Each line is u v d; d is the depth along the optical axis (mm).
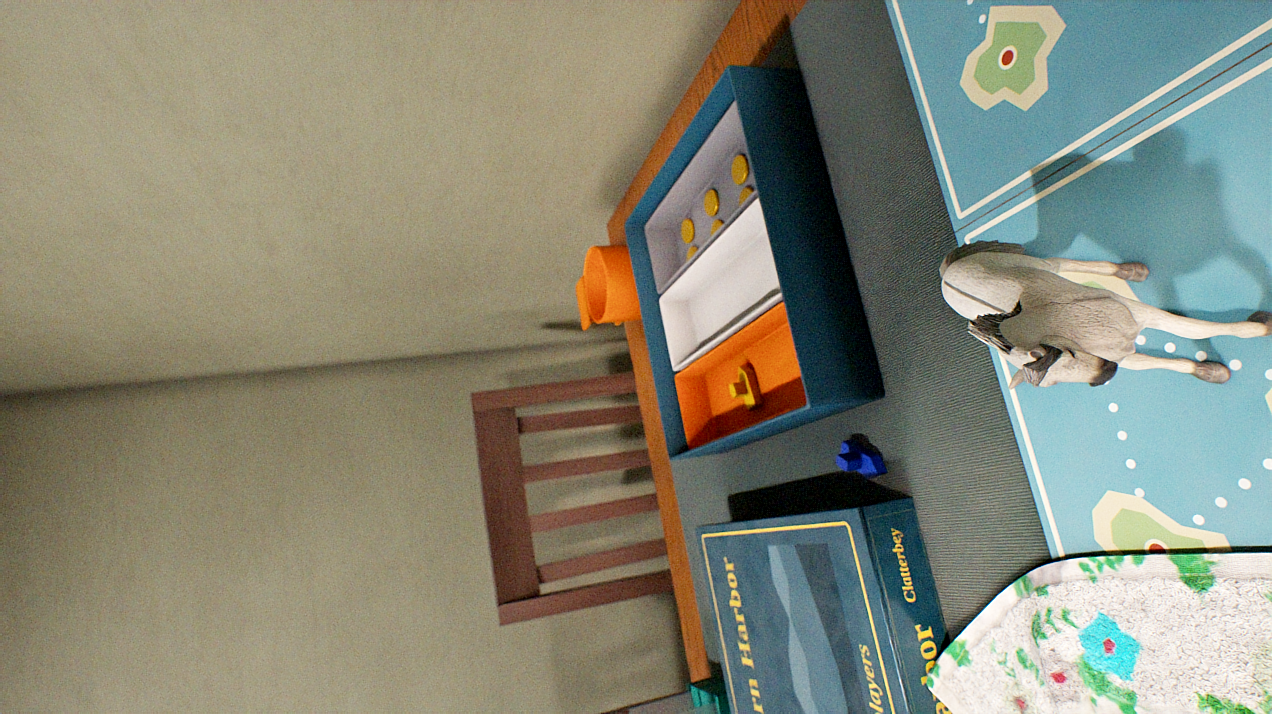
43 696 1153
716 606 633
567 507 1500
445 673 1346
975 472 389
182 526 1273
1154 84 279
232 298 1014
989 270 281
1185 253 275
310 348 1297
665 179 626
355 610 1326
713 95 511
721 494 695
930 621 419
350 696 1288
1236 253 259
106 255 827
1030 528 358
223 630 1253
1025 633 360
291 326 1168
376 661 1315
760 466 616
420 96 648
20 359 1092
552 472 1250
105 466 1260
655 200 664
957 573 409
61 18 493
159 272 894
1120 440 307
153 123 617
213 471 1311
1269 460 256
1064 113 316
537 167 810
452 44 589
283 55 566
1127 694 312
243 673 1246
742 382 590
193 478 1298
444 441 1456
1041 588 346
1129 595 307
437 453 1445
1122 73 290
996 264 283
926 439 421
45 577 1193
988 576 388
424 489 1419
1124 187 294
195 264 891
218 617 1255
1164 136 277
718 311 646
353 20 544
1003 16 340
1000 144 349
